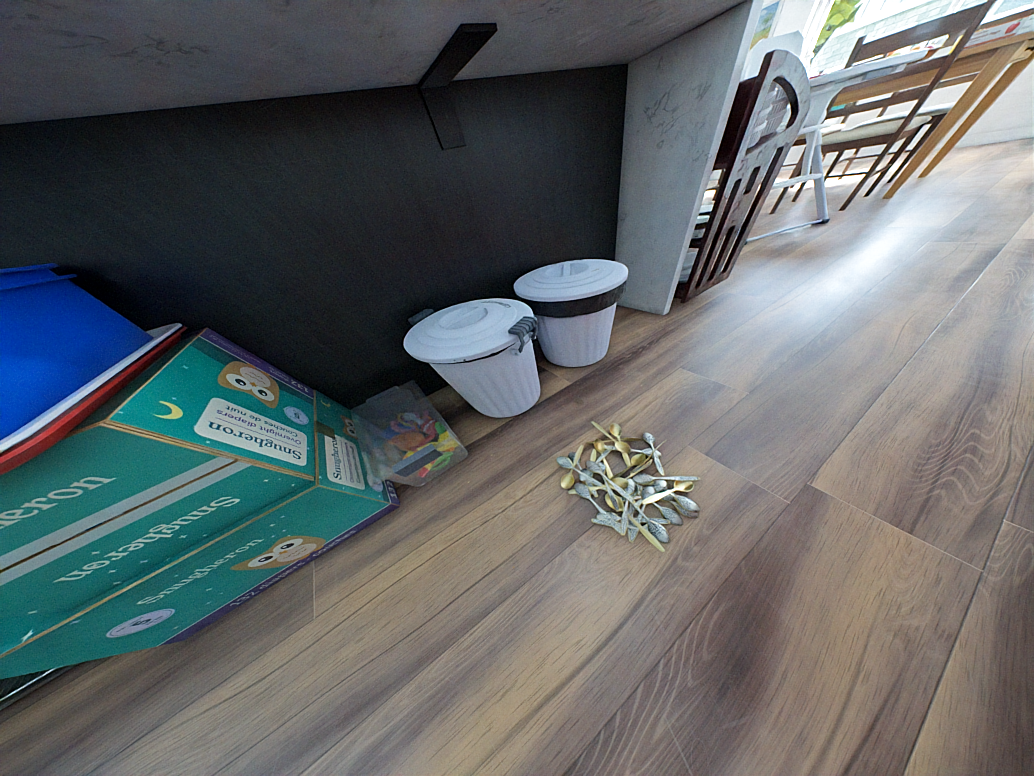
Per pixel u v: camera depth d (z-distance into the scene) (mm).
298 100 405
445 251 668
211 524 380
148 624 413
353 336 672
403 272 643
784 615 362
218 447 332
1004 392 543
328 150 453
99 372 323
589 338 764
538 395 795
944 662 308
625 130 730
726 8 474
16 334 274
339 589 500
